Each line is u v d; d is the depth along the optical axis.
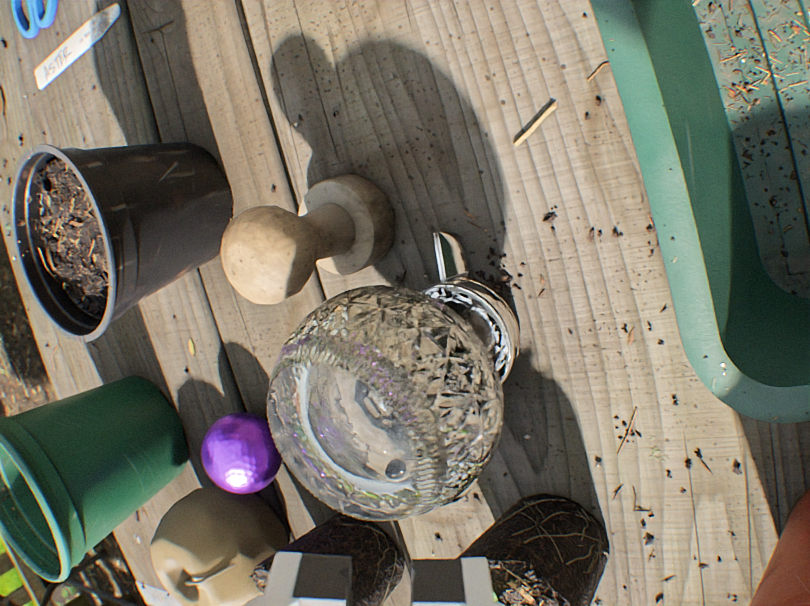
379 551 0.348
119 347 0.439
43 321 0.489
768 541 0.251
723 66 0.211
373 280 0.314
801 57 0.194
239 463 0.346
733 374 0.188
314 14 0.287
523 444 0.299
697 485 0.262
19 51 0.414
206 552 0.355
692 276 0.186
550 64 0.243
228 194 0.340
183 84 0.339
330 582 0.125
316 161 0.310
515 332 0.277
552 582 0.247
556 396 0.284
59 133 0.410
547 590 0.249
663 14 0.188
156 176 0.304
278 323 0.353
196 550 0.354
